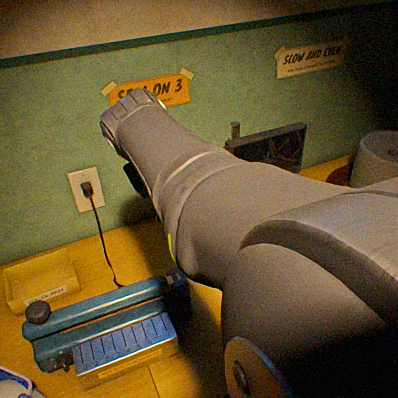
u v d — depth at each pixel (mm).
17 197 863
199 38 845
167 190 212
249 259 75
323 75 1064
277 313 61
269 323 63
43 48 721
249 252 76
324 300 52
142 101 402
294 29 940
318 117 1146
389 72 1175
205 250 157
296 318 56
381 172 917
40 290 801
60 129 820
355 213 61
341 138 1247
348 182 1130
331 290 52
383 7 1024
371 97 1202
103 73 795
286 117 1089
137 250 959
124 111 402
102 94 819
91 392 667
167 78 862
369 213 60
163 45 818
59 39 724
